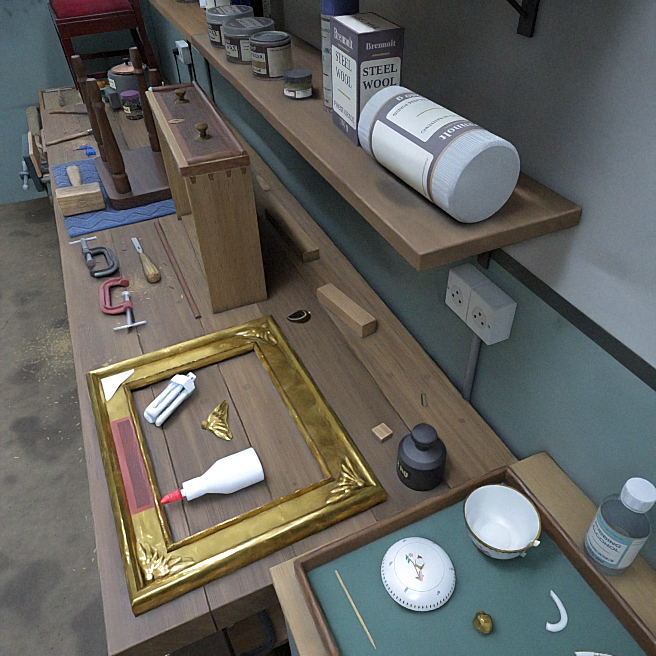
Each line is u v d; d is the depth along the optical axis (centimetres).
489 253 83.0
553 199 66.0
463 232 60.9
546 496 78.6
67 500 186.1
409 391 102.7
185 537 81.9
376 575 69.8
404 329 116.1
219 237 111.0
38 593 162.9
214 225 109.0
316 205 150.2
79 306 125.2
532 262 75.5
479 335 85.5
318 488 85.6
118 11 273.4
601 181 61.3
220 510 85.1
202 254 111.9
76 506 184.2
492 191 60.4
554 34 61.7
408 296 113.6
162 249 142.7
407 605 65.6
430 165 60.0
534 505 70.1
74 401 220.0
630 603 67.5
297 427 95.7
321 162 76.5
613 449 71.3
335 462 89.1
